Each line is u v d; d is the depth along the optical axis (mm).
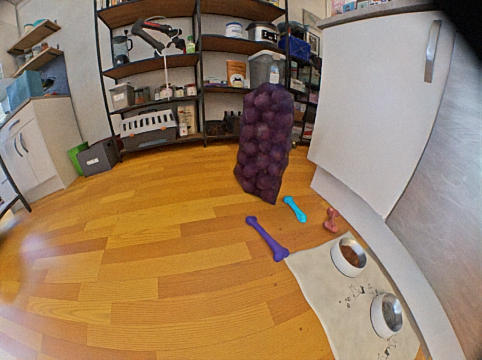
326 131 445
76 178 1050
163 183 758
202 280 373
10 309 177
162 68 836
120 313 296
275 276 368
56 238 484
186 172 842
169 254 434
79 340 216
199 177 786
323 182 607
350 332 208
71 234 502
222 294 343
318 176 630
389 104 131
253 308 311
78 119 921
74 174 1023
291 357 211
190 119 1199
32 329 177
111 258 420
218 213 563
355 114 274
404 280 208
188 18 469
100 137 1163
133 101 932
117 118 1092
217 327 284
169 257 427
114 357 210
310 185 705
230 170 843
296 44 567
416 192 142
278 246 400
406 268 207
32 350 127
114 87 671
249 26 474
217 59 866
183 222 533
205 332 276
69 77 548
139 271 391
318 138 505
